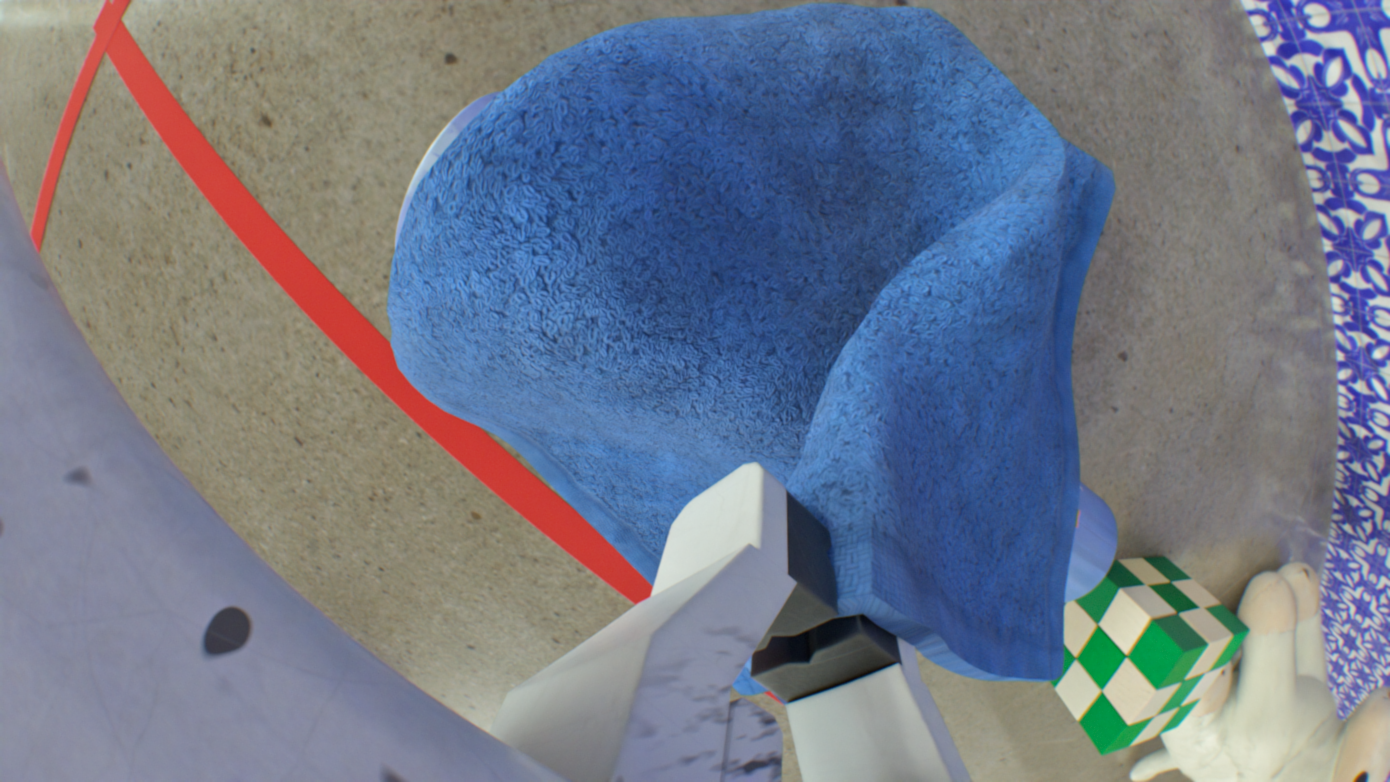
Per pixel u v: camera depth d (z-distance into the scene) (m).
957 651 0.061
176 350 0.141
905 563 0.056
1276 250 0.120
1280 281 0.123
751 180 0.085
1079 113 0.114
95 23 0.102
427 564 0.162
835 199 0.095
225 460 0.154
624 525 0.149
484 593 0.165
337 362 0.141
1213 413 0.140
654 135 0.076
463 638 0.173
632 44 0.079
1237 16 0.095
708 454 0.108
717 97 0.083
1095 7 0.104
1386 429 0.098
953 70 0.091
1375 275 0.086
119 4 0.101
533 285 0.075
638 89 0.076
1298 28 0.072
